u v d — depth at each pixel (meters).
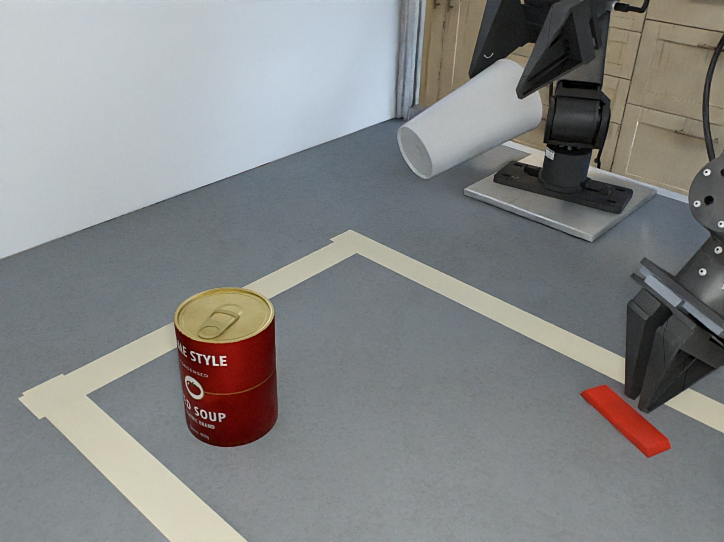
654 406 0.640
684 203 1.061
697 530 0.555
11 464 0.591
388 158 1.174
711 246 0.587
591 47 0.743
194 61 0.970
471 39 3.215
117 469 0.590
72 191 0.906
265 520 0.551
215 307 0.604
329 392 0.679
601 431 0.645
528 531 0.550
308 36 1.108
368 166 1.143
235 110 1.054
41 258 0.871
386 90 1.297
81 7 0.828
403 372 0.708
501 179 1.069
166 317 0.775
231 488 0.577
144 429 0.630
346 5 1.144
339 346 0.740
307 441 0.624
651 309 0.605
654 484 0.594
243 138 1.085
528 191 1.054
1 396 0.661
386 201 1.036
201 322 0.585
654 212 1.032
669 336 0.582
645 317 0.604
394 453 0.615
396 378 0.700
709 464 0.615
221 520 0.550
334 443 0.623
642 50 2.739
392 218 0.991
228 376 0.576
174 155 1.002
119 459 0.599
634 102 2.833
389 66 1.279
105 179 0.935
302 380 0.693
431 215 1.002
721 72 2.594
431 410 0.662
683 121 2.737
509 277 0.867
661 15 2.648
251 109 1.076
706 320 0.567
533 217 0.994
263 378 0.597
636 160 2.924
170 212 0.986
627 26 2.742
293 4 1.062
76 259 0.872
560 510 0.568
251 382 0.588
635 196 1.051
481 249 0.924
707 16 2.549
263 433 0.626
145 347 0.729
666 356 0.588
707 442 0.638
